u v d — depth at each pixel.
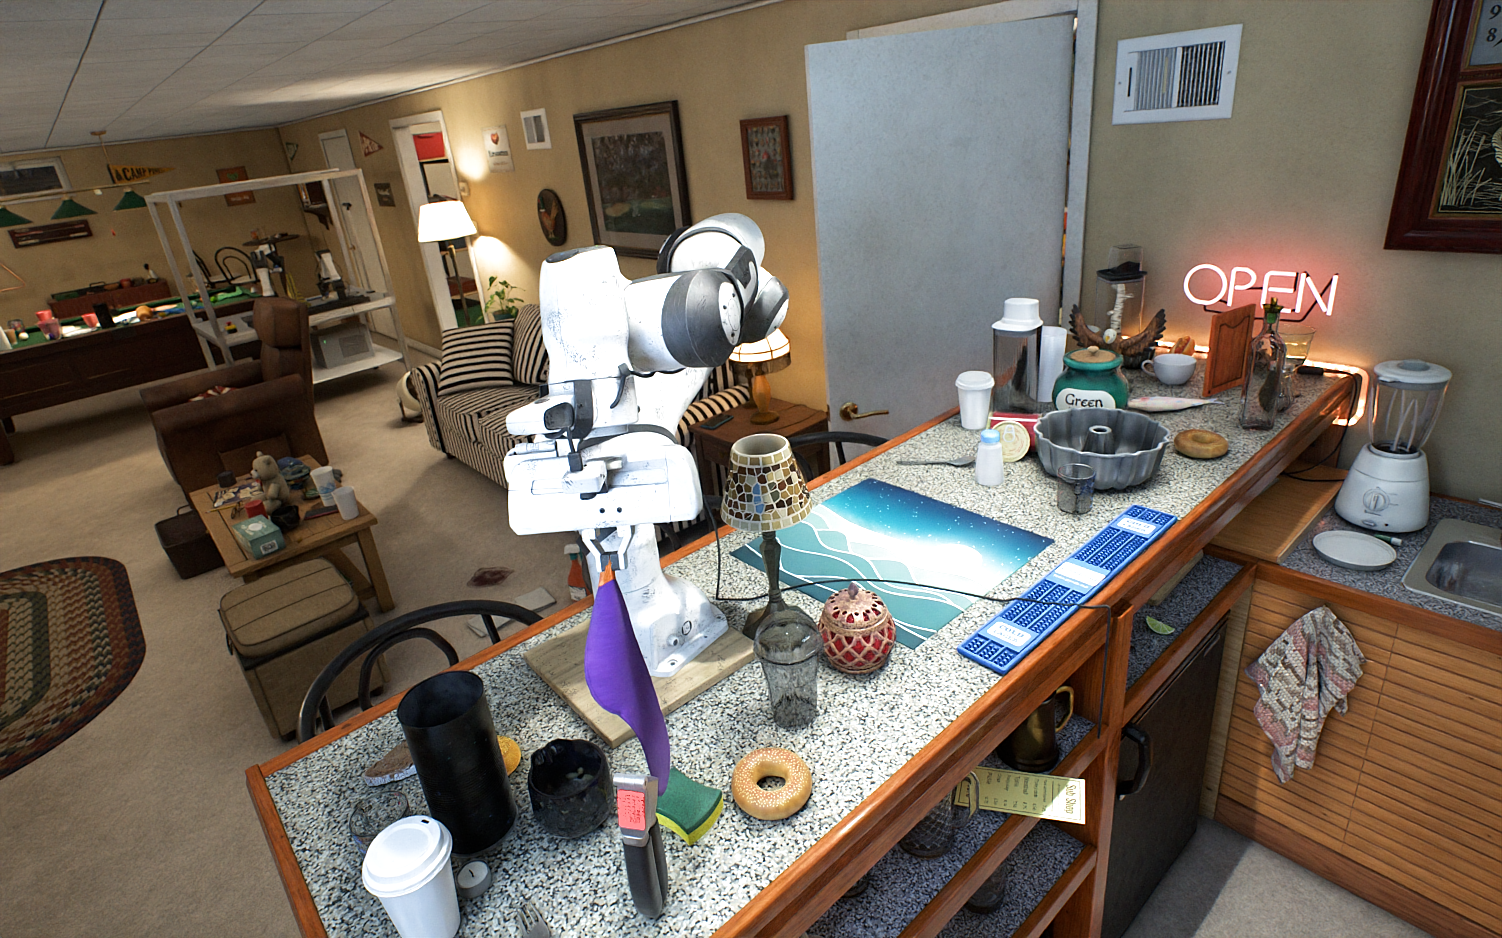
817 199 2.336
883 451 1.942
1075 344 2.259
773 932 0.911
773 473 1.186
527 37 3.490
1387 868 1.842
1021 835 1.291
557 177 4.838
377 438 5.698
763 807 0.976
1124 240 2.407
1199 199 2.217
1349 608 1.728
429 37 3.078
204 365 6.667
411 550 4.076
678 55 3.660
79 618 3.815
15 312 8.247
